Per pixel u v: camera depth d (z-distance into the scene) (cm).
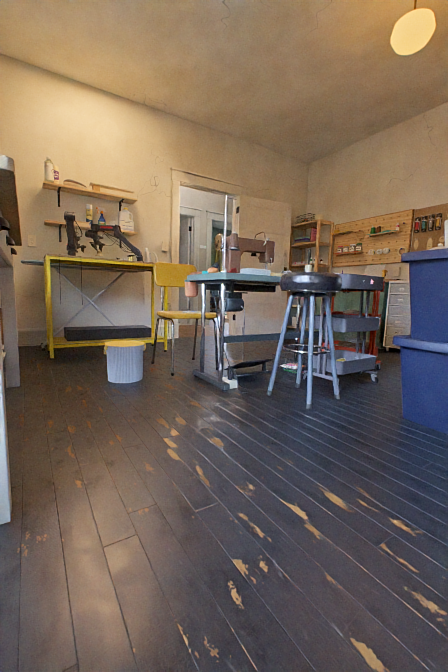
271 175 478.2
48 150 324.3
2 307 185.3
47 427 138.7
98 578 66.8
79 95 332.7
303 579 68.0
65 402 170.2
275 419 155.8
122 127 358.9
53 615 58.9
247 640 55.7
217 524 83.5
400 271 397.0
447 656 54.2
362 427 149.4
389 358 327.0
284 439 134.4
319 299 460.0
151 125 375.5
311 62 293.7
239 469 110.2
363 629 58.1
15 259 321.1
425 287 147.6
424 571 71.0
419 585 67.5
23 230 321.6
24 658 51.9
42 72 313.5
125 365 207.7
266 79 318.7
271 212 471.3
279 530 82.1
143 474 105.3
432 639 56.8
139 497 93.5
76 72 317.2
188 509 89.0
